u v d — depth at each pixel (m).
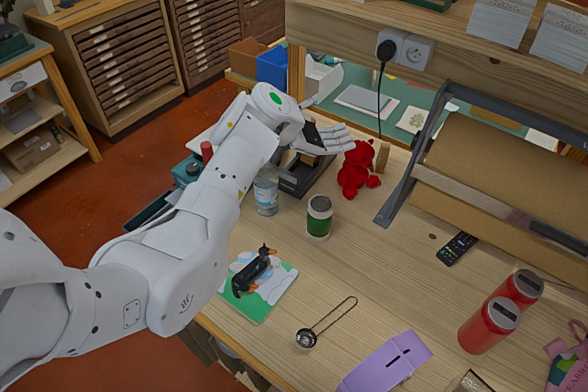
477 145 0.662
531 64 0.470
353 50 0.905
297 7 0.923
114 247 0.405
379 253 0.819
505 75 0.707
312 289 0.756
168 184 2.209
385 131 1.142
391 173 1.006
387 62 0.867
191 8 2.450
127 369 1.440
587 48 0.417
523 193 0.622
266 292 0.729
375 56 0.877
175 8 2.346
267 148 0.546
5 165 2.143
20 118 1.948
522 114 0.628
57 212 2.046
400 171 1.011
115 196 2.138
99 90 2.160
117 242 0.413
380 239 0.847
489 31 0.492
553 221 0.605
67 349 0.274
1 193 1.967
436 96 0.673
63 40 1.872
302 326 0.700
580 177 0.589
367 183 0.946
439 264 0.798
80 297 0.282
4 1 1.576
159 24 2.298
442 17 0.558
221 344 0.765
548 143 1.111
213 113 2.747
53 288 0.248
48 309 0.243
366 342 0.677
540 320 0.695
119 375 1.421
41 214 2.033
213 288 0.450
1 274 0.170
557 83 0.647
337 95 1.292
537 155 0.627
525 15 0.451
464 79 0.772
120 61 2.189
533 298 0.590
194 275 0.397
